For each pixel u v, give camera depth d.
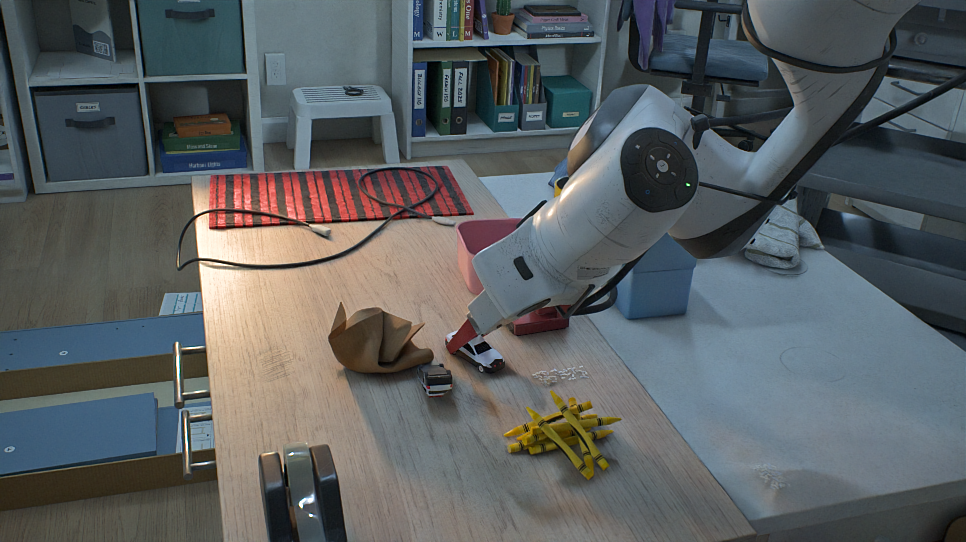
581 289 0.829
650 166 0.730
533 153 3.831
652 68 3.514
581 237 0.770
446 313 1.123
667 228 0.752
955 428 0.998
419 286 1.180
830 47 0.645
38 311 2.552
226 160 3.408
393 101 3.834
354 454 0.882
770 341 1.140
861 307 1.228
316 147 3.775
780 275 1.299
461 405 0.959
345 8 3.660
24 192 3.185
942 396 1.051
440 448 0.896
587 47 3.858
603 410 0.963
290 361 1.016
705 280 1.275
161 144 3.434
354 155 3.715
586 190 0.752
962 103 2.910
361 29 3.715
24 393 2.189
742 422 0.990
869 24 0.626
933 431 0.991
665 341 1.128
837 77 0.669
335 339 0.977
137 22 3.134
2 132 3.349
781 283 1.278
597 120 0.802
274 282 1.172
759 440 0.963
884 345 1.144
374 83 3.830
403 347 1.046
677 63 3.477
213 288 1.151
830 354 1.120
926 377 1.084
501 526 0.805
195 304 2.623
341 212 1.359
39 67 3.218
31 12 3.285
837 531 0.968
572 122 3.862
